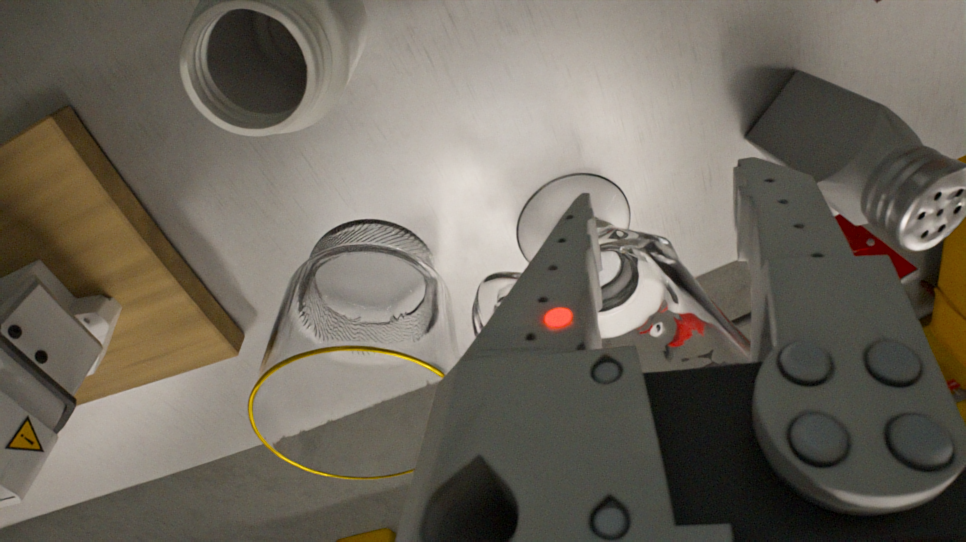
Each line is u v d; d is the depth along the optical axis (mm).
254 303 258
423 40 188
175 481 1868
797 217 82
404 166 220
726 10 190
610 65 201
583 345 76
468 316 279
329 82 125
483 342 83
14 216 191
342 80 130
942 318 1453
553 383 63
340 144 211
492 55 195
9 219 192
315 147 210
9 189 184
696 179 240
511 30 189
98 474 347
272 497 1988
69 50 170
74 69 175
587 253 98
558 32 191
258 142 206
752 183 97
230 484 1904
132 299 227
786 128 203
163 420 311
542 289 91
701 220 256
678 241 263
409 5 180
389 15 181
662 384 62
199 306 237
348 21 133
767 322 66
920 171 143
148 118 192
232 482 1895
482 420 62
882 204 157
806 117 194
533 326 83
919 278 1617
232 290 251
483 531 67
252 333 271
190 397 299
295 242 238
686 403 59
